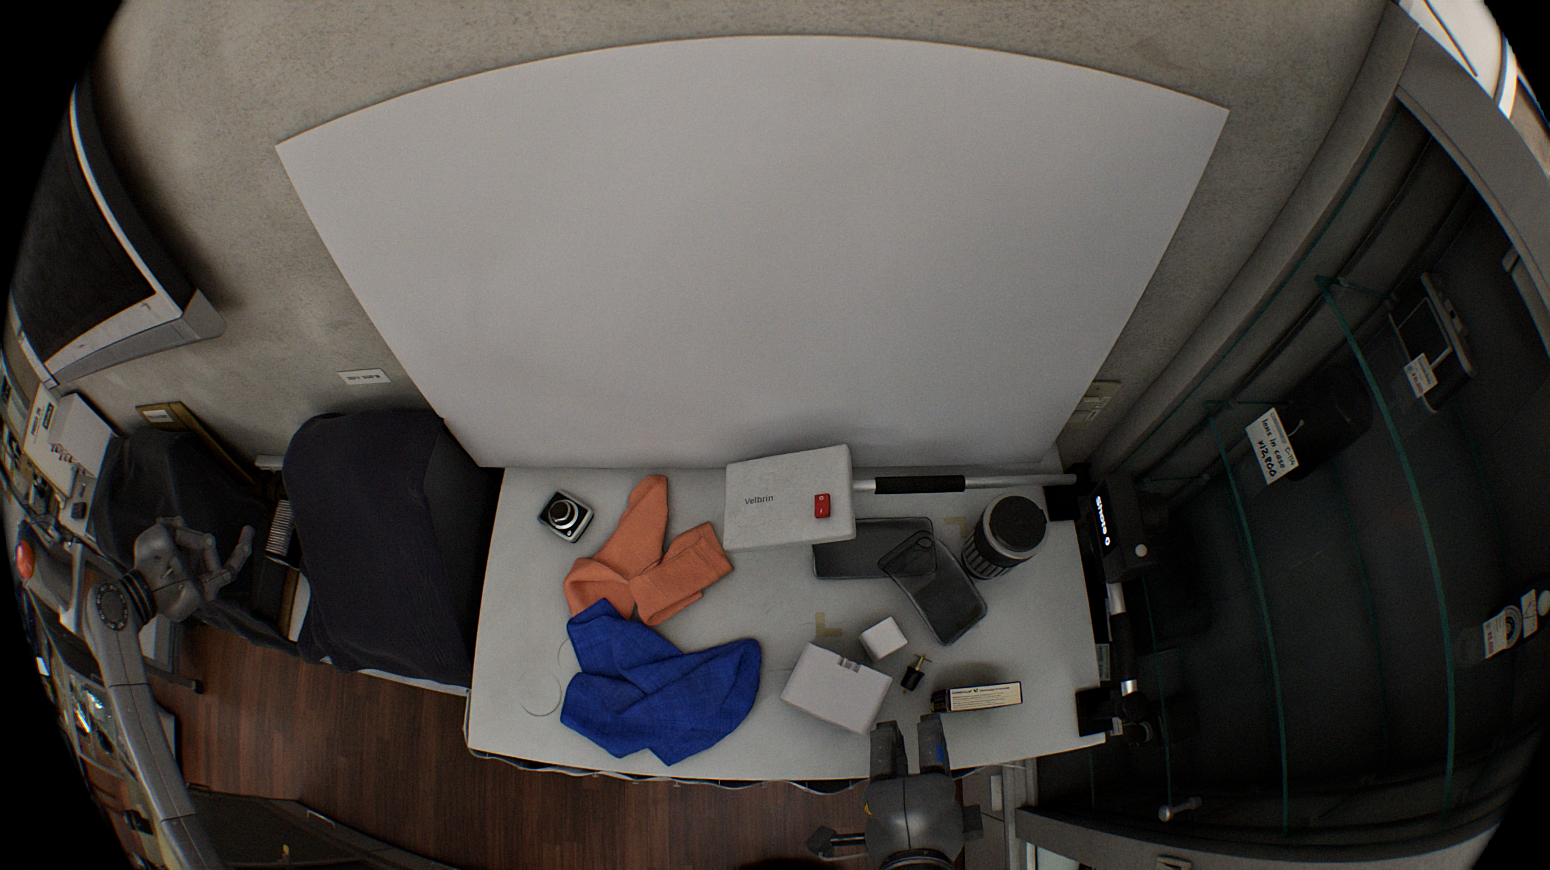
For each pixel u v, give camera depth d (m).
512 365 0.569
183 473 0.587
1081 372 0.599
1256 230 0.428
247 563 0.650
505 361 0.563
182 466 0.588
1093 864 0.655
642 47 0.308
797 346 0.562
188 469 0.596
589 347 0.552
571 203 0.409
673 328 0.536
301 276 0.445
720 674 0.600
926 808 0.365
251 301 0.459
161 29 0.124
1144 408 0.697
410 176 0.363
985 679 0.618
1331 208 0.335
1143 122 0.343
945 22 0.300
